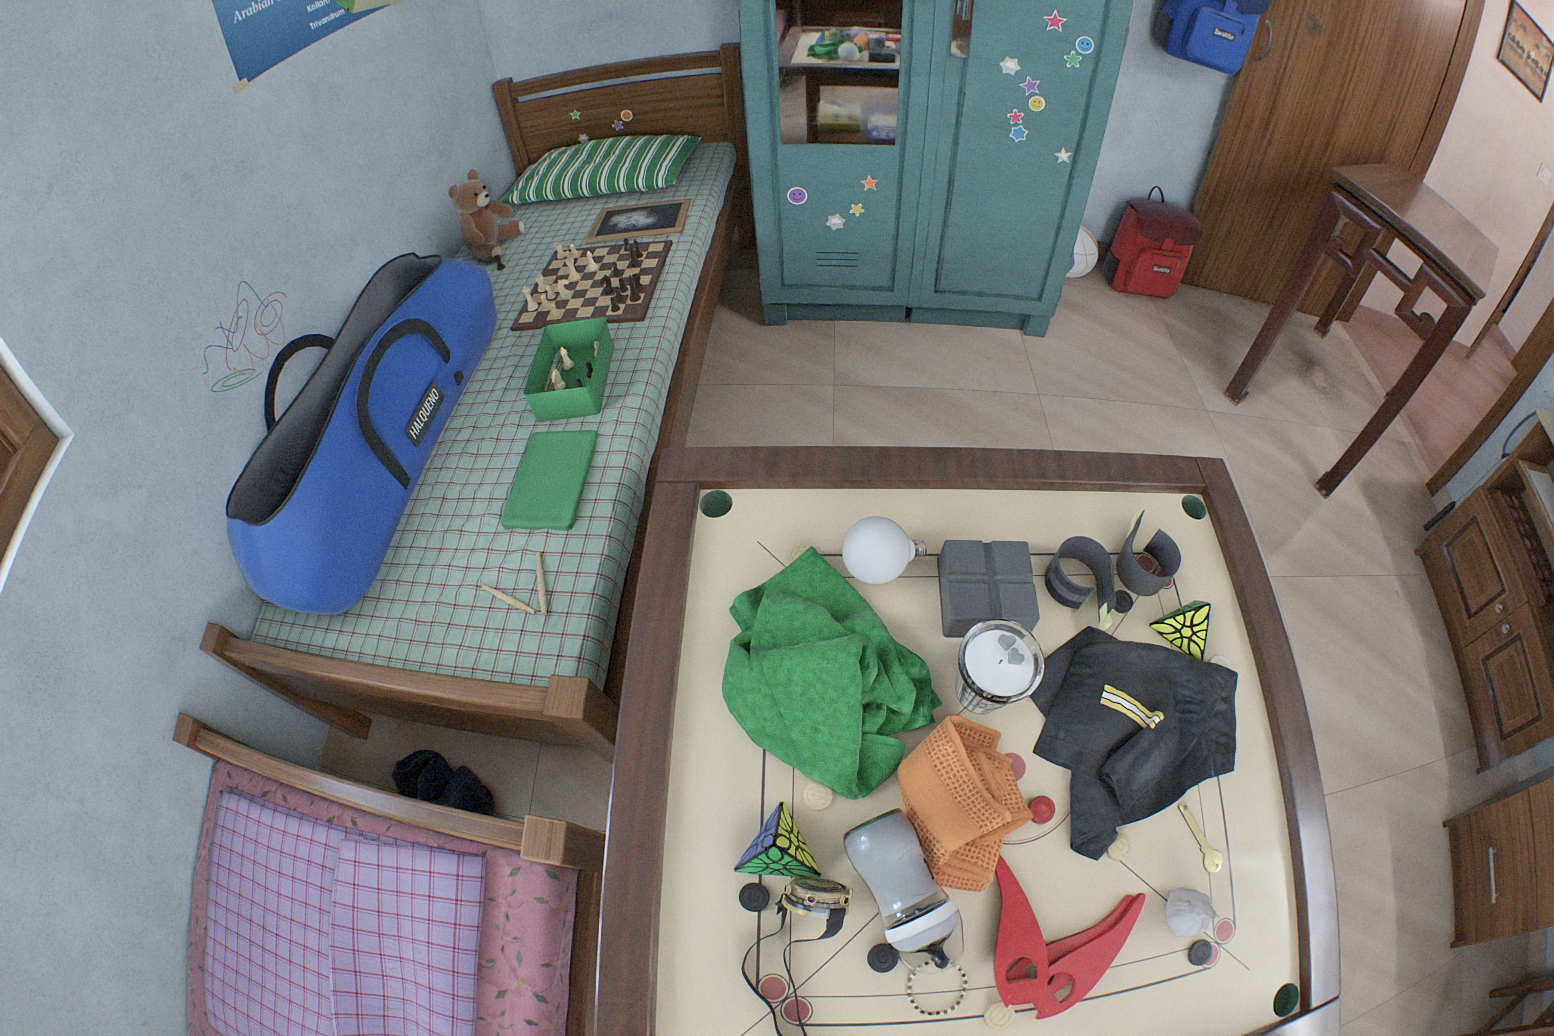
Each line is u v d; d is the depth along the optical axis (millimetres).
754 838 584
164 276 588
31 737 327
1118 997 469
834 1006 491
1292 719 596
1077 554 744
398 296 1174
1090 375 1736
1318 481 1474
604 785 1141
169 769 626
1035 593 681
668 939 529
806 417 1648
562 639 844
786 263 1638
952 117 1233
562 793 1129
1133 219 1750
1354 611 1270
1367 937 808
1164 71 1408
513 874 663
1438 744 1024
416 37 1081
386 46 983
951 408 1659
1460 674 1113
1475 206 1294
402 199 1251
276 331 915
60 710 402
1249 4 982
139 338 563
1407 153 1215
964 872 548
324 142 907
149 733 595
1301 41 1072
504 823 643
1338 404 1708
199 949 511
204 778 710
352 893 590
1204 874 529
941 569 733
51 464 424
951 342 1811
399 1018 514
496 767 1154
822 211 1490
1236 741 609
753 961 518
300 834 640
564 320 1224
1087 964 481
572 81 1536
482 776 1141
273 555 717
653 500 794
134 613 594
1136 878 539
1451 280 810
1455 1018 570
